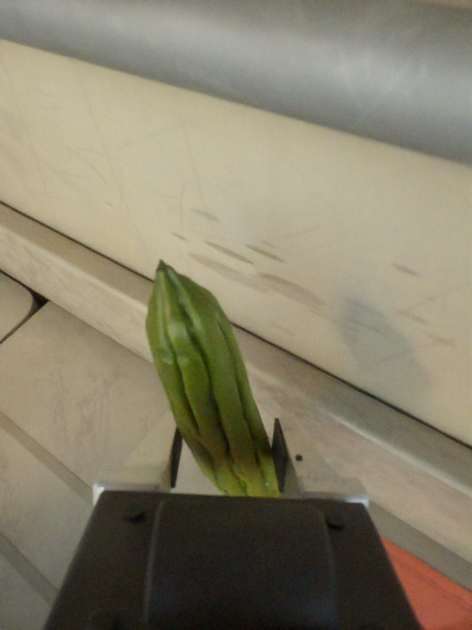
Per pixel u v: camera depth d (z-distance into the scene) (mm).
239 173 173
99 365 378
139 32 98
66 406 357
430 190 130
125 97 181
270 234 190
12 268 419
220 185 186
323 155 143
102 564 104
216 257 230
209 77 96
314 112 88
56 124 229
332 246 172
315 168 149
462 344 169
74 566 103
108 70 175
